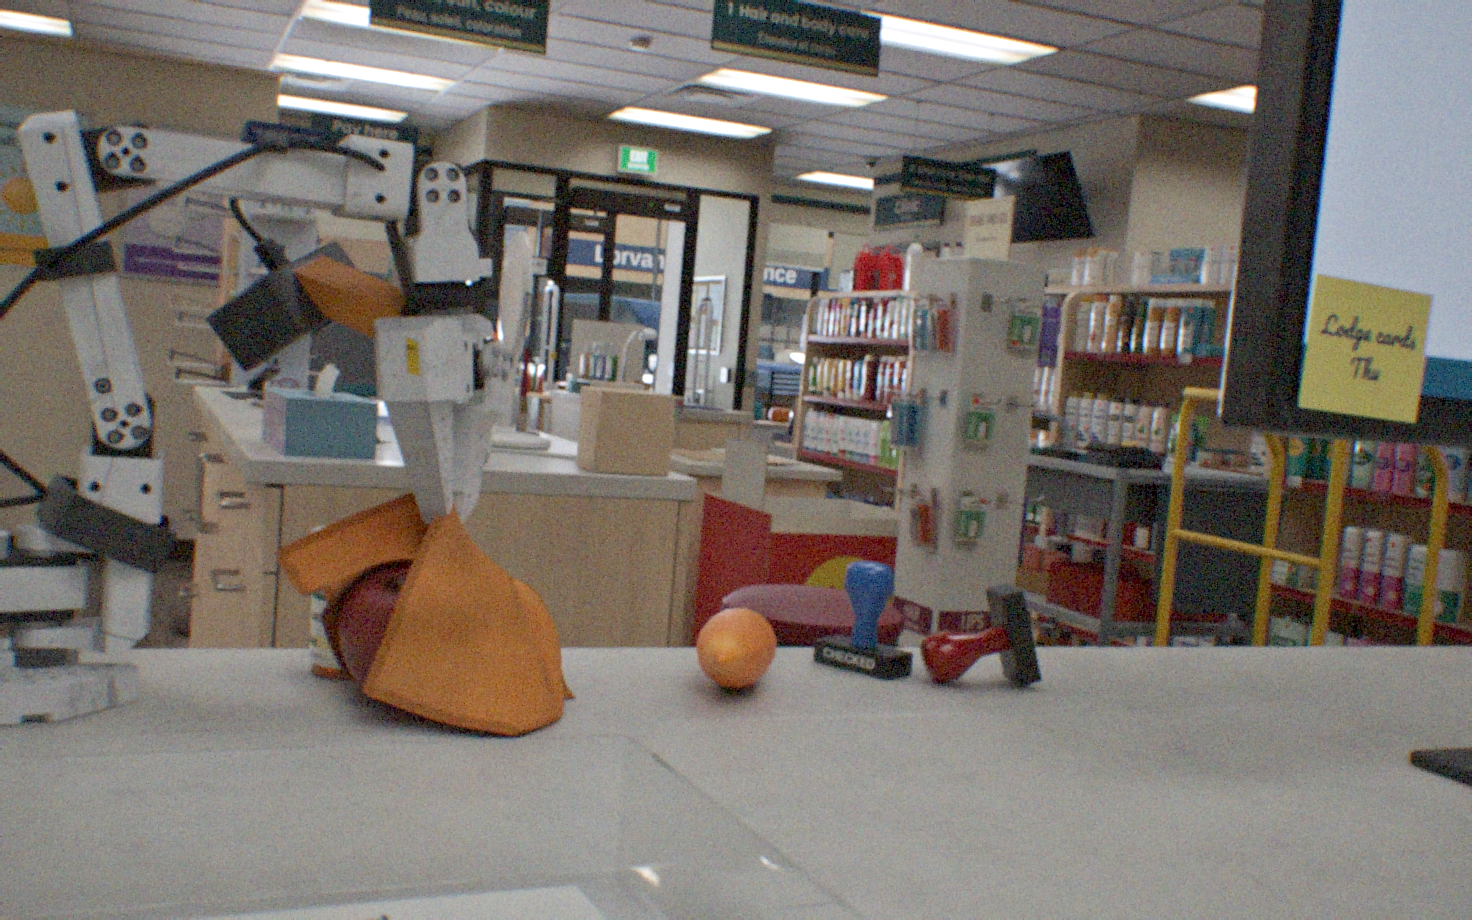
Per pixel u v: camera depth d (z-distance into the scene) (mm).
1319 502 4942
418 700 631
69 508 610
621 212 11266
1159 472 3374
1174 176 9146
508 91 10156
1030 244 10024
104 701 624
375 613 646
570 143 11069
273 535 1782
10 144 5844
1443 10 540
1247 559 3290
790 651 877
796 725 699
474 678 644
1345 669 974
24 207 5887
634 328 7220
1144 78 8013
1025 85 8471
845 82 8831
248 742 595
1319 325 531
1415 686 934
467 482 698
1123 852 548
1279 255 531
